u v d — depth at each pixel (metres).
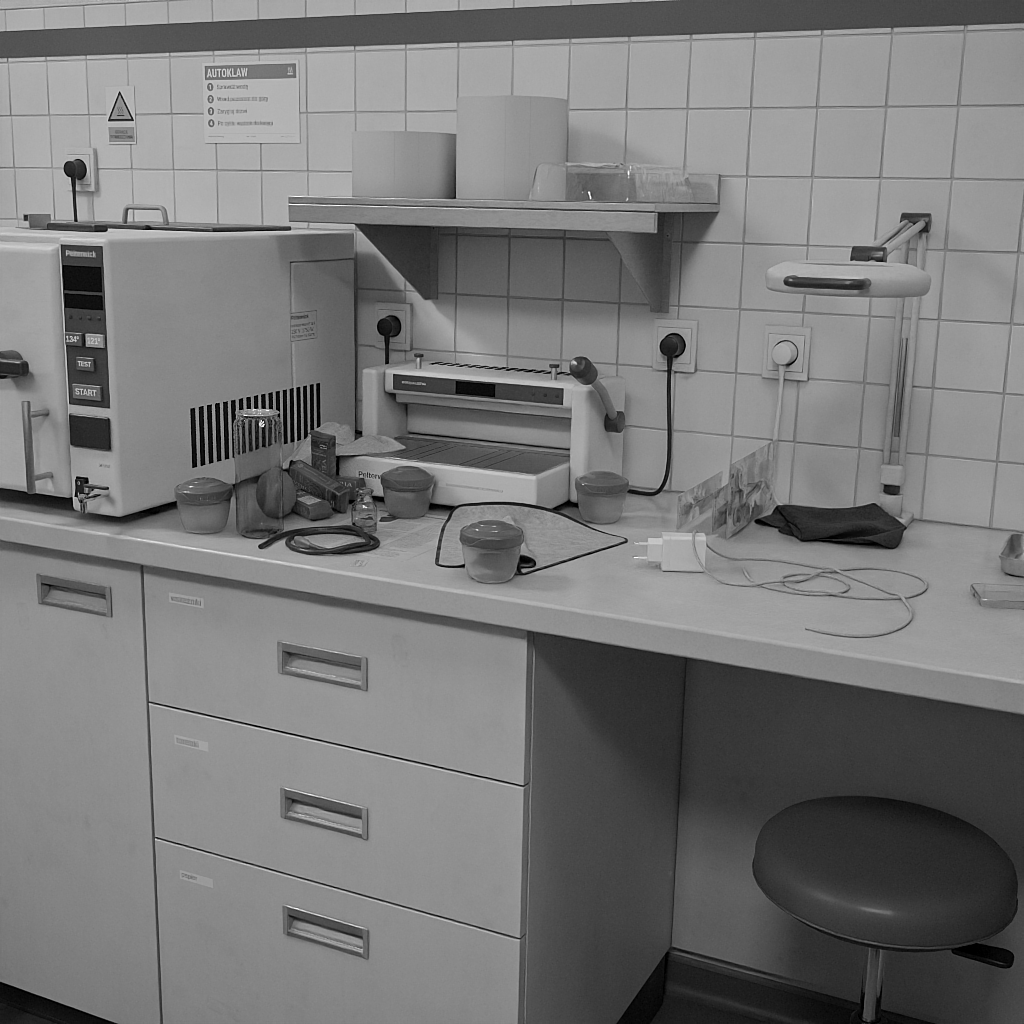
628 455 2.228
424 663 1.712
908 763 2.098
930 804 2.095
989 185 1.906
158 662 1.911
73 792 2.039
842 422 2.062
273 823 1.875
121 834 2.011
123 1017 2.087
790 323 2.068
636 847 2.113
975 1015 2.130
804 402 2.082
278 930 1.910
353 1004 1.875
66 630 1.979
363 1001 1.866
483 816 1.717
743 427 2.132
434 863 1.766
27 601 2.003
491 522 1.661
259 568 1.760
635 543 1.735
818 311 2.045
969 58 1.885
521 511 1.963
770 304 2.075
